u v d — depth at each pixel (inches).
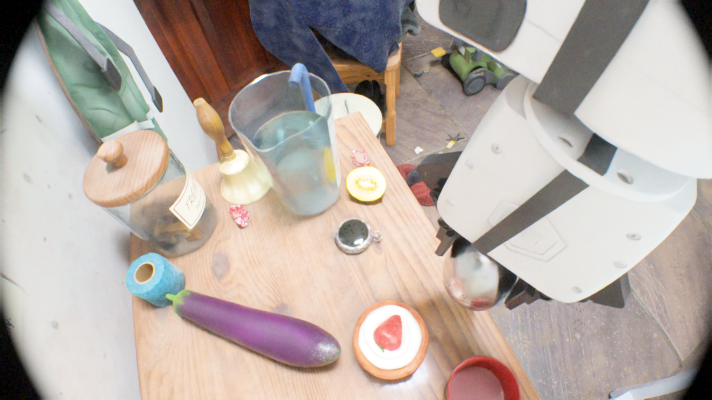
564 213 5.42
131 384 14.46
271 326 13.29
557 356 40.88
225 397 13.33
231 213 17.79
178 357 14.38
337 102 44.71
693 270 44.54
